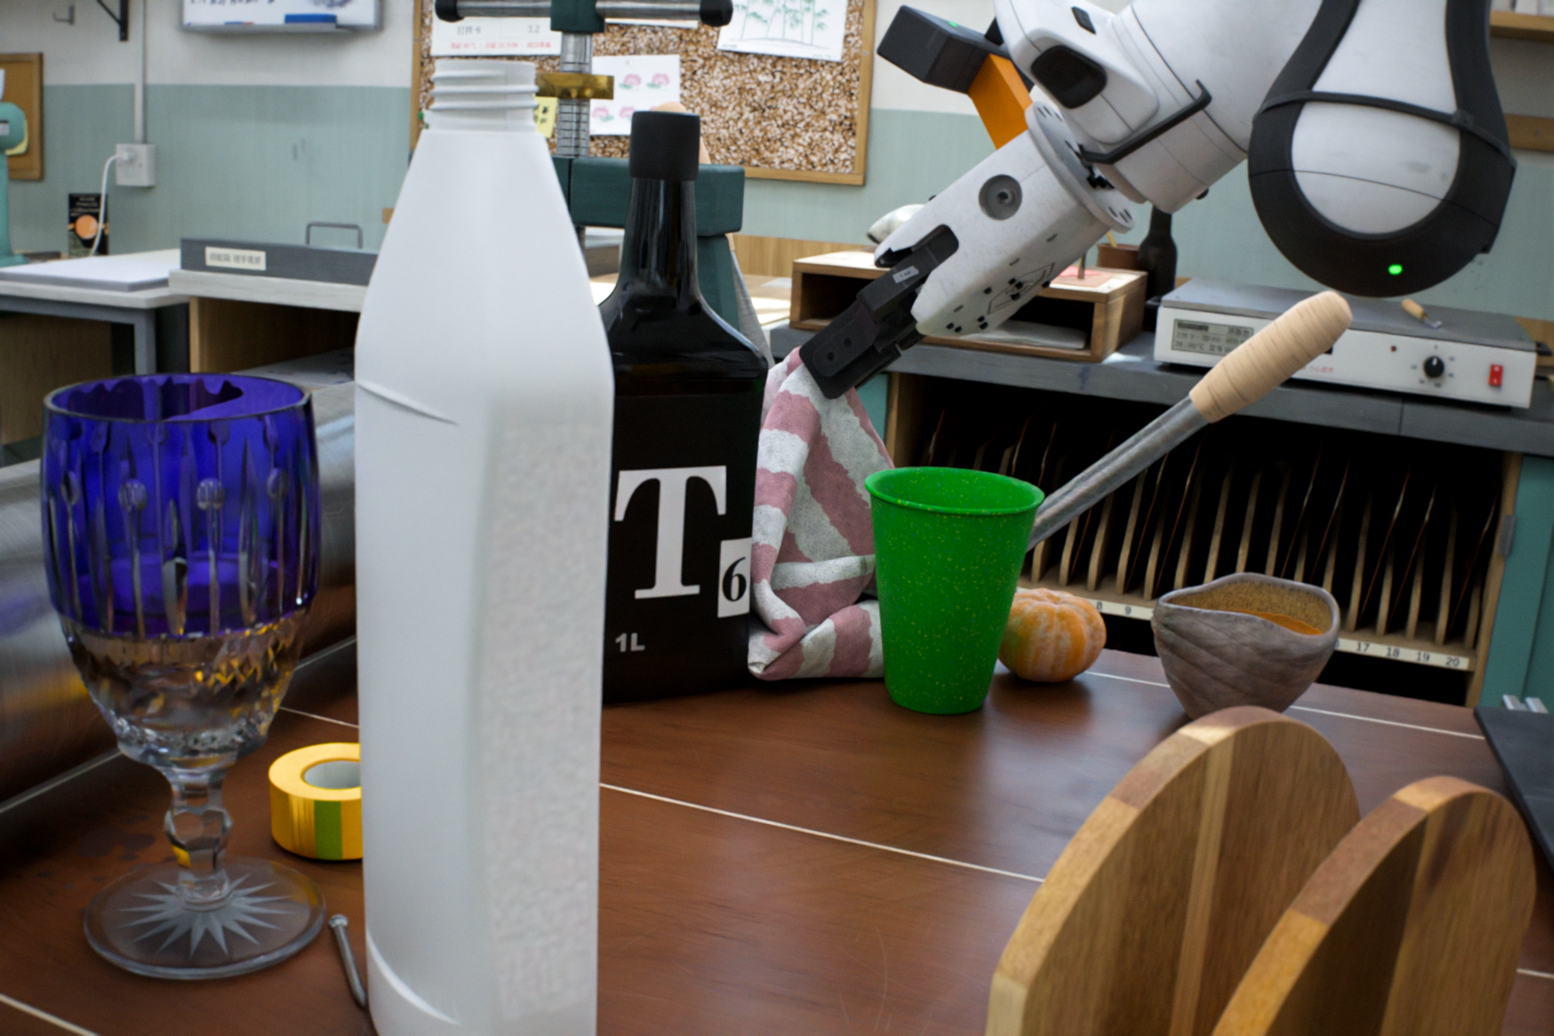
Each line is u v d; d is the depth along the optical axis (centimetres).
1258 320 188.5
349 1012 47.2
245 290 240.7
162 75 314.2
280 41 301.6
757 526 77.7
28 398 296.6
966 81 73.0
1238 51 64.9
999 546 71.6
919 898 56.8
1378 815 33.7
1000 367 199.4
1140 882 36.8
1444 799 34.2
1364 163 55.1
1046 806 65.1
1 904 51.3
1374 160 54.9
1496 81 223.7
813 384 81.2
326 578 67.8
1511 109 223.8
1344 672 209.0
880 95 260.2
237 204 313.5
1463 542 204.2
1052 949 35.1
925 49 69.5
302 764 58.8
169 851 56.4
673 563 72.8
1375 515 221.7
